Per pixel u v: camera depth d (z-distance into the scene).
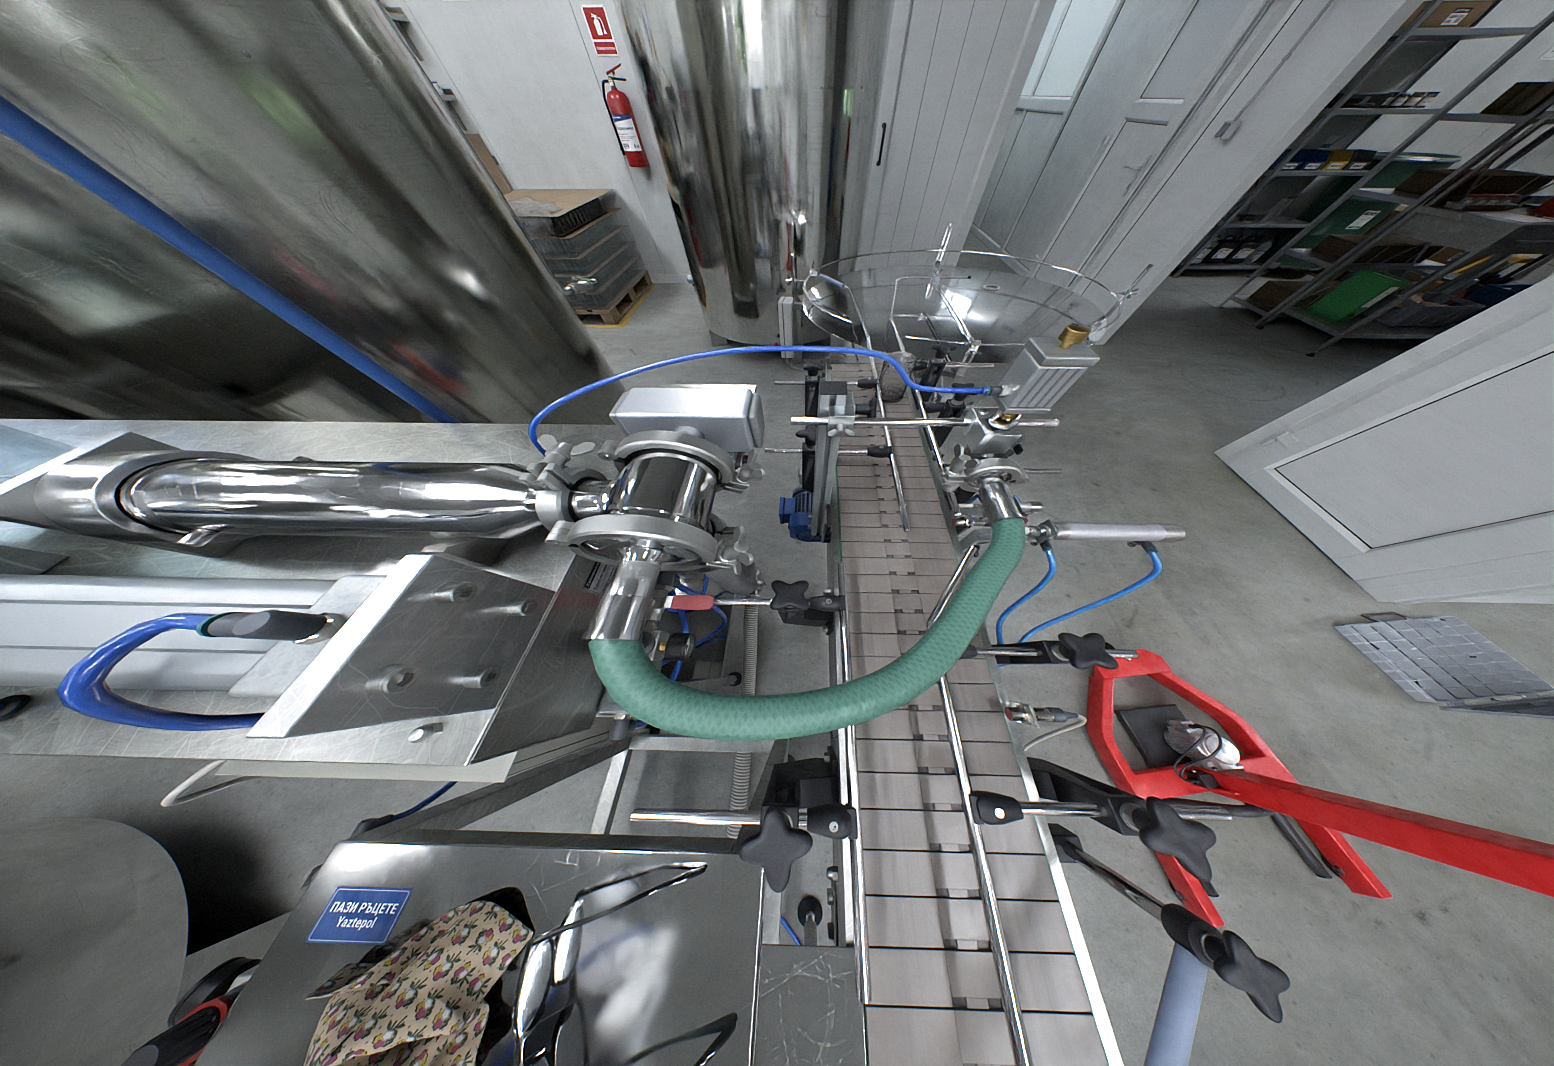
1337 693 1.128
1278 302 2.815
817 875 0.870
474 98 2.438
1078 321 1.163
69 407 0.628
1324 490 1.476
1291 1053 0.707
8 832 0.741
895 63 2.225
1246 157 1.783
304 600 0.198
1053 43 3.256
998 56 2.199
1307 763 1.011
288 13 0.521
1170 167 2.134
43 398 0.607
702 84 1.306
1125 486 1.721
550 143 2.643
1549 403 1.031
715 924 0.323
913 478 0.694
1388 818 0.630
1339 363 2.485
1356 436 1.393
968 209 2.923
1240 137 1.810
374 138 0.628
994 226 4.255
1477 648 1.183
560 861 0.350
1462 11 2.227
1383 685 1.143
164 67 0.455
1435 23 2.271
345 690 0.163
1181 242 2.067
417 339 0.780
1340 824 0.690
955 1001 0.297
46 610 0.198
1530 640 1.234
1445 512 1.195
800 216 1.686
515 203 2.513
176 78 0.463
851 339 1.085
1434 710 1.096
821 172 1.563
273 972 0.306
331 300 0.660
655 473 0.261
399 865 0.348
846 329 1.131
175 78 0.463
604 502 0.264
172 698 0.248
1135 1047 0.712
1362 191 2.326
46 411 0.631
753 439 0.357
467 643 0.221
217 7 0.469
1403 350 2.605
